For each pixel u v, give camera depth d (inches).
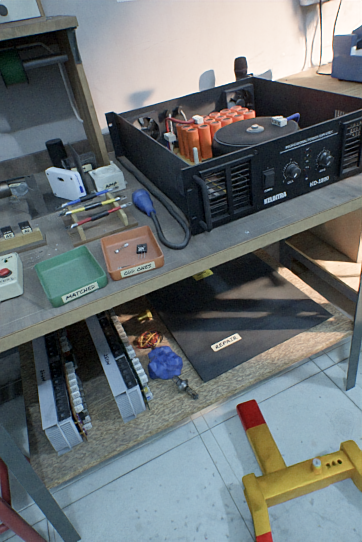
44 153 48.05
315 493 43.86
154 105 45.62
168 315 52.91
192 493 45.70
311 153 32.00
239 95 51.97
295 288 53.41
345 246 62.23
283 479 42.61
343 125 31.78
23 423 56.94
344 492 43.56
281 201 33.19
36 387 47.24
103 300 26.64
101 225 34.50
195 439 50.78
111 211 33.61
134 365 42.79
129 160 46.70
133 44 47.33
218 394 42.46
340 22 57.02
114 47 46.66
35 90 45.50
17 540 44.93
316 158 32.47
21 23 33.54
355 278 58.45
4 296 27.62
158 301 55.60
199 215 30.44
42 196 42.29
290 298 51.97
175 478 47.32
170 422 40.86
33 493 36.99
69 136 49.29
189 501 45.08
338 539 40.36
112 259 30.16
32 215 38.78
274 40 54.23
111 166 41.18
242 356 45.37
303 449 47.78
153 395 43.65
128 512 45.21
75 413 38.77
